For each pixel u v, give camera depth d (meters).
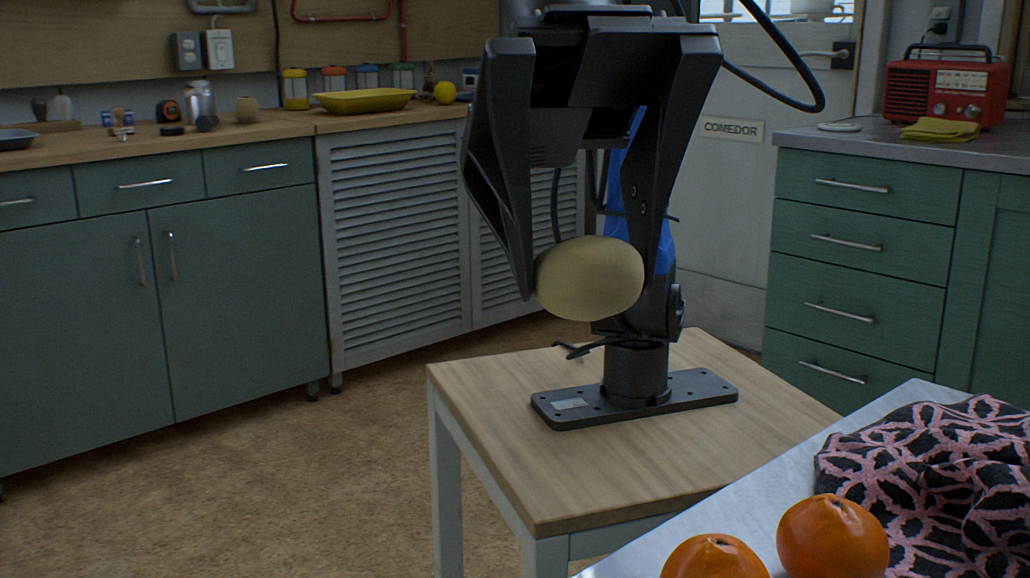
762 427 0.831
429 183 2.905
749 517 0.582
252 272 2.562
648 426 0.837
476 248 3.101
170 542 2.114
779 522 0.520
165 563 2.034
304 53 3.054
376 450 2.533
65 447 2.323
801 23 2.779
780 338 2.259
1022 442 0.592
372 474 2.404
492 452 0.794
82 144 2.267
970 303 1.884
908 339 2.004
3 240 2.119
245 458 2.502
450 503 1.019
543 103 0.432
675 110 0.412
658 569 0.531
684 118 0.415
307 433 2.642
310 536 2.128
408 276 2.935
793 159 2.127
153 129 2.527
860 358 2.103
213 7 2.795
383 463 2.460
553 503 0.711
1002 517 0.508
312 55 3.075
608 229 0.794
